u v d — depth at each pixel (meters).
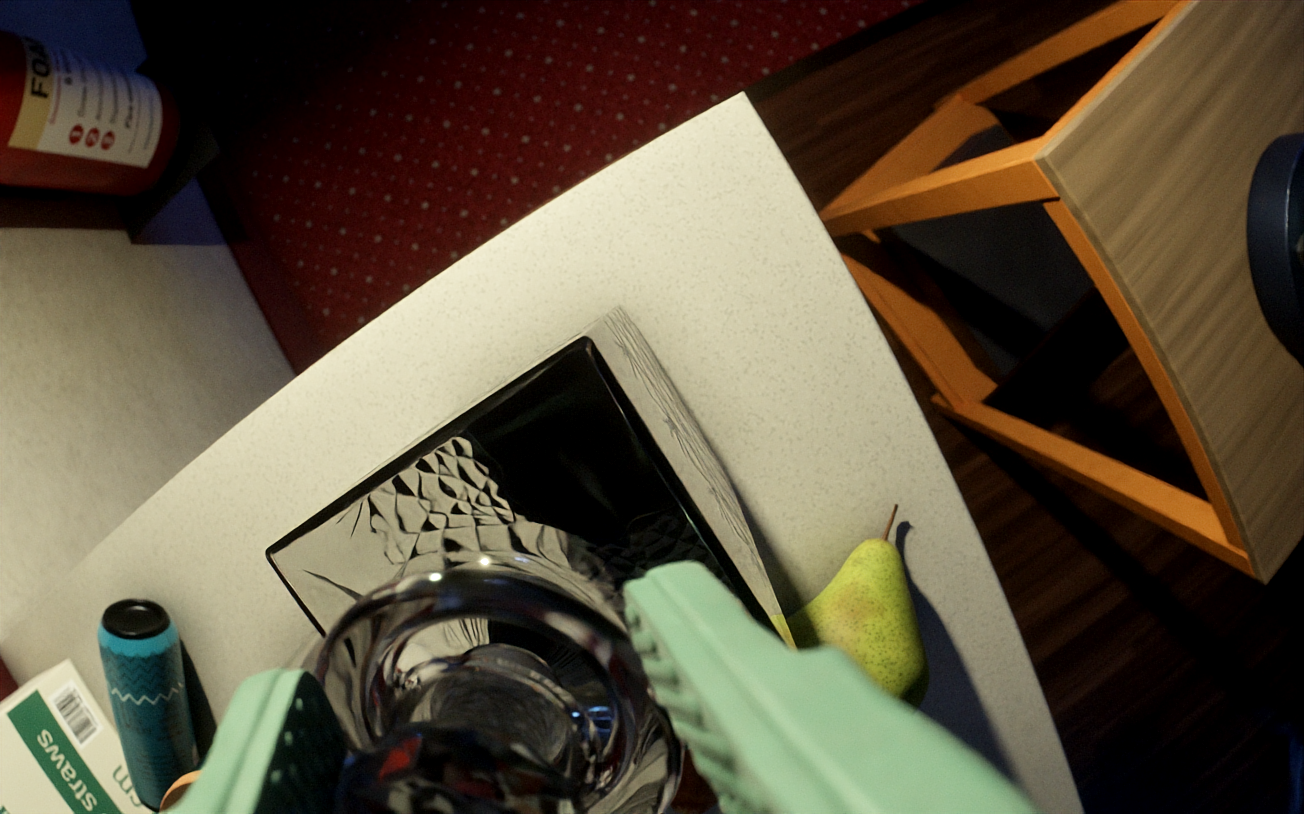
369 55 1.123
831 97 1.162
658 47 1.141
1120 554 1.320
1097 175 0.381
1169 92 0.372
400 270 1.189
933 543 0.341
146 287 0.777
